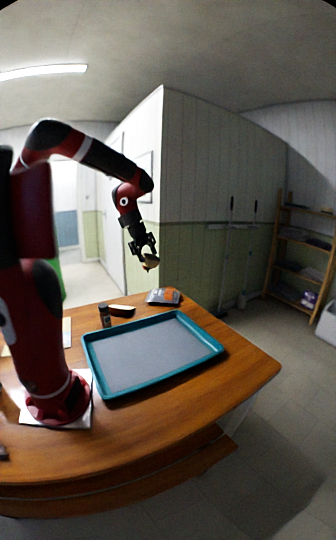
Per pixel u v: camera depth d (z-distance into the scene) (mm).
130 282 2348
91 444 326
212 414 428
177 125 1223
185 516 431
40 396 338
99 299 2451
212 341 681
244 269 2242
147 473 436
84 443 324
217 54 971
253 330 1918
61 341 375
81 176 3110
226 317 2153
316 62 581
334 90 867
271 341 1737
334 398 983
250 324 2019
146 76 1477
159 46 898
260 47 702
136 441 352
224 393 492
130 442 348
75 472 245
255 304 2421
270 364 584
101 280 3007
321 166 1646
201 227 1696
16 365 308
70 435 336
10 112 1477
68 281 2931
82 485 347
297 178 1992
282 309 2292
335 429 735
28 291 319
